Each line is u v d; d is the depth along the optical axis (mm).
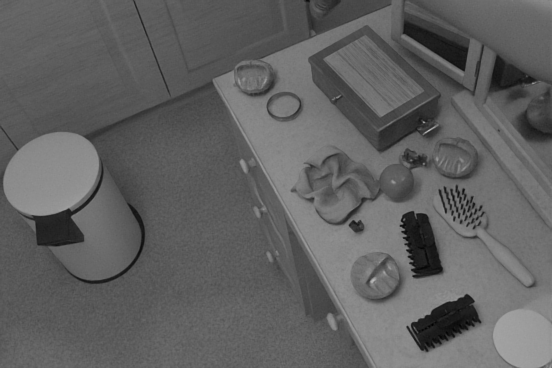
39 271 2142
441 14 667
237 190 2212
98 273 2048
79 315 2050
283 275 2043
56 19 1870
